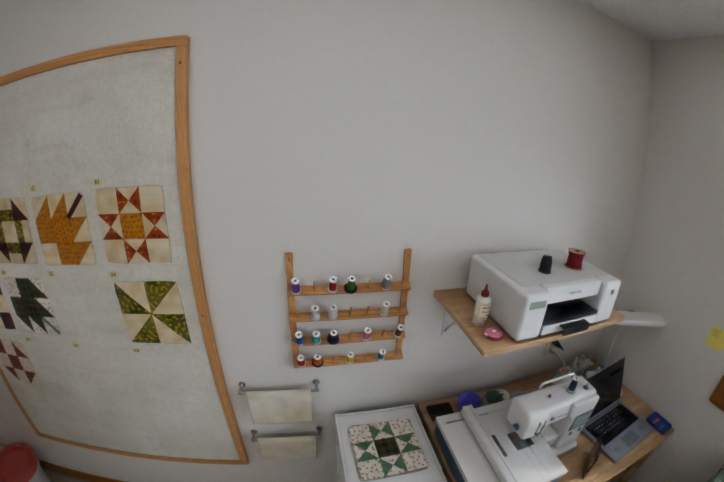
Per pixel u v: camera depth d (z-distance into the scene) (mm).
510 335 791
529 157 1001
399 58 829
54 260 763
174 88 715
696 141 847
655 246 1098
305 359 1056
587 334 1375
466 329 847
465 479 798
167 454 1089
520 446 888
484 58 869
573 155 1034
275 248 933
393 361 1150
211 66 741
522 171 1011
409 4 782
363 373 1142
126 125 713
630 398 1096
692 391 816
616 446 856
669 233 1022
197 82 746
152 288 864
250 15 717
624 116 1032
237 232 896
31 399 881
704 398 748
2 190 649
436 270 1061
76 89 641
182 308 903
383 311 1014
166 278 865
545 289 761
